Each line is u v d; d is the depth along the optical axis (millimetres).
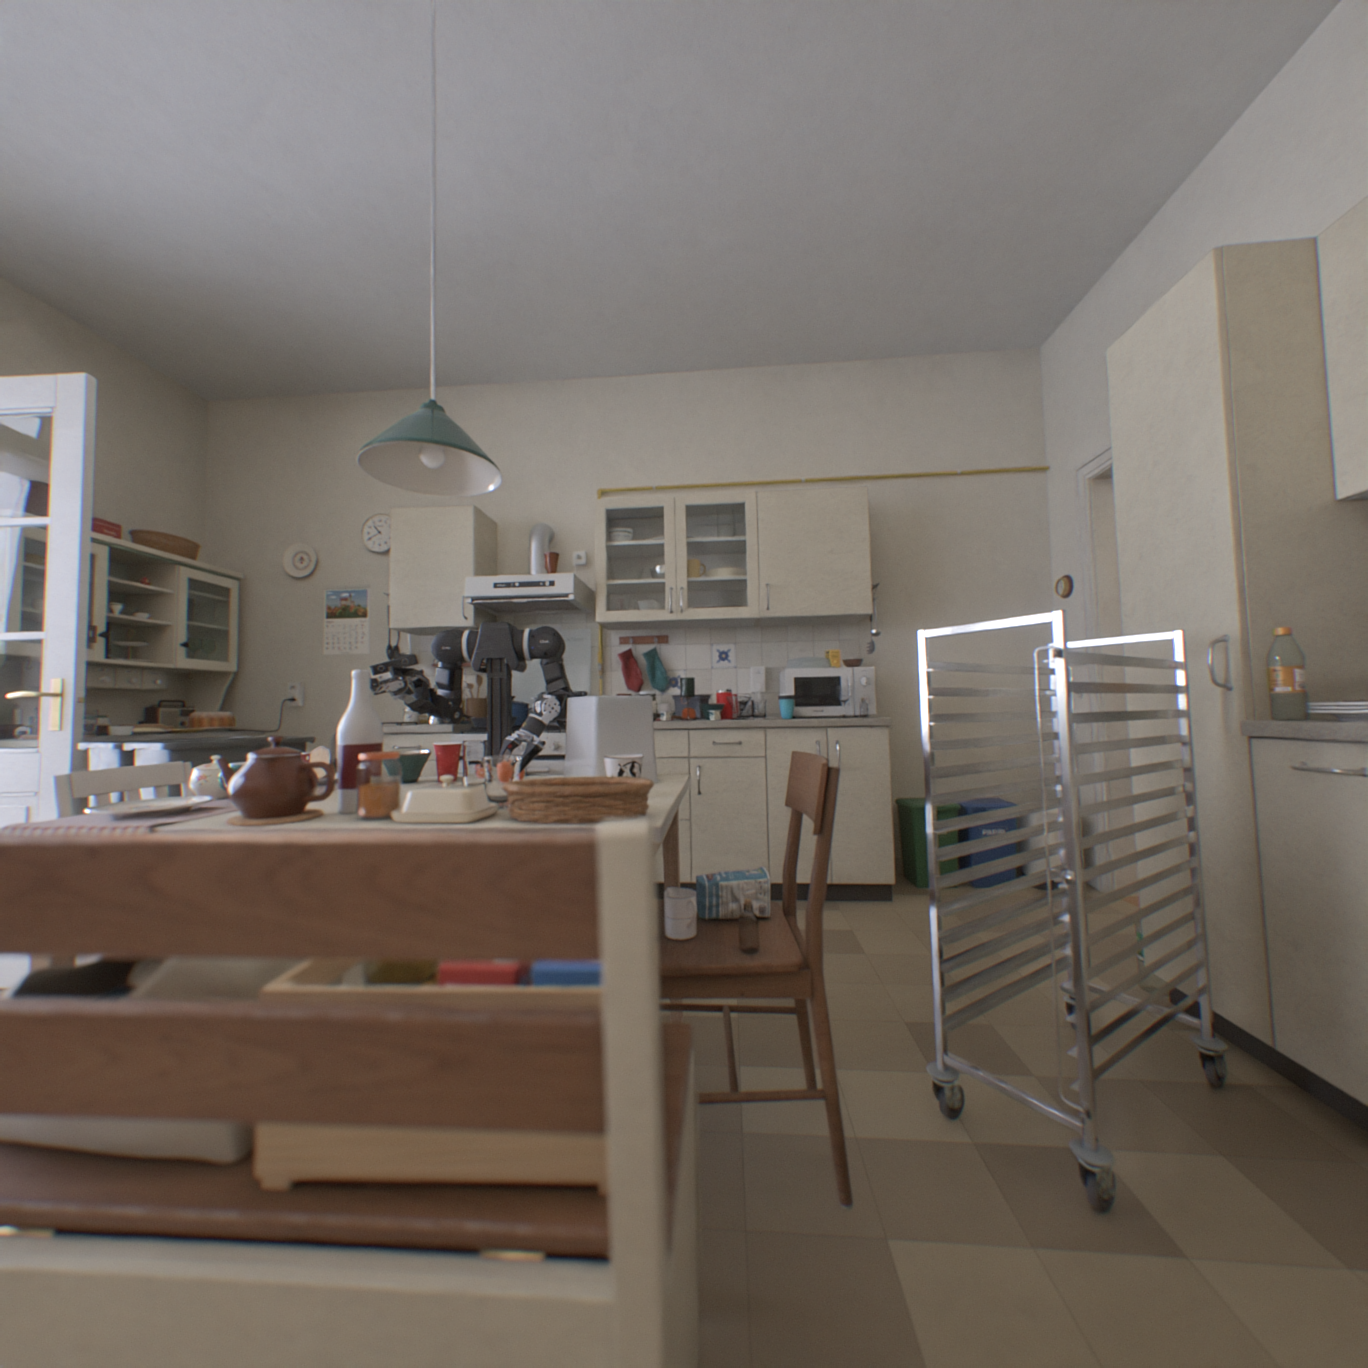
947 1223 1095
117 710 3266
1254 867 1493
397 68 1939
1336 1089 1380
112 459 3301
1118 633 2993
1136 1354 876
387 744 3090
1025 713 1651
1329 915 1312
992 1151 1269
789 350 3473
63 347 3075
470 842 479
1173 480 1728
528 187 2376
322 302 3012
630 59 1922
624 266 2800
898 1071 1549
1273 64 1987
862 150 2246
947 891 3046
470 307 3063
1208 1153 1258
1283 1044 1430
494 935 482
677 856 1680
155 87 1992
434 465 1460
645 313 3130
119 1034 516
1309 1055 1367
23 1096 527
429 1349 531
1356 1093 1269
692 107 2076
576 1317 522
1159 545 1788
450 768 1674
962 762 3403
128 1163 661
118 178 2320
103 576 2914
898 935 2469
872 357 3559
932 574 3477
